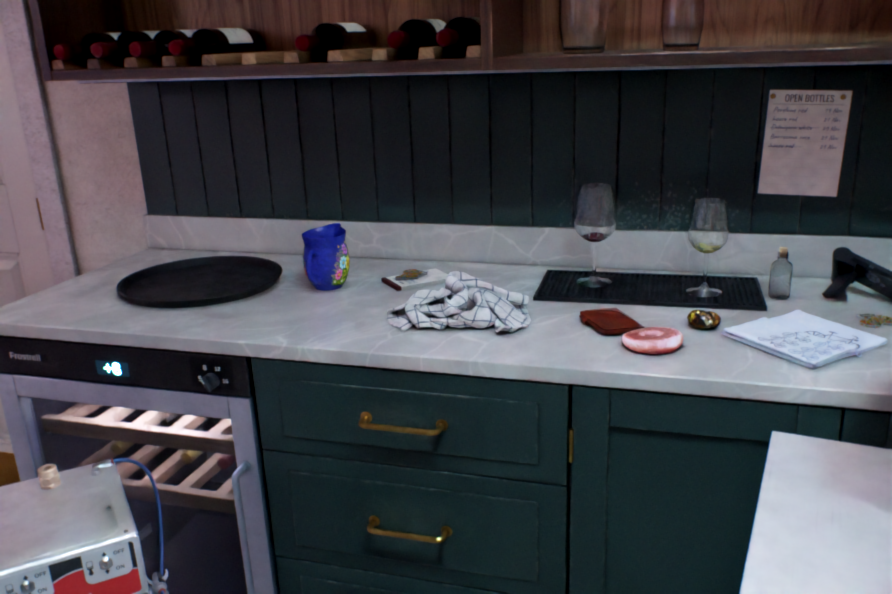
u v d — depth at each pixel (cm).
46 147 216.7
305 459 151.4
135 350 154.9
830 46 139.0
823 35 156.4
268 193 202.0
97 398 161.4
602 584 141.4
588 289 165.6
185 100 200.3
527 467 138.2
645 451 131.8
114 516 109.3
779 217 169.1
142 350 154.4
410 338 144.9
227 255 206.4
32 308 169.9
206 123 200.7
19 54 209.7
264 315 160.0
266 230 204.8
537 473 138.0
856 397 118.1
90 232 223.6
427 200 190.5
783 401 121.4
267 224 204.1
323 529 155.1
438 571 150.9
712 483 130.2
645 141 172.0
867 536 83.6
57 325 158.8
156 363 154.4
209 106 198.9
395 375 139.9
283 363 145.8
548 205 182.5
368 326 151.7
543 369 131.0
